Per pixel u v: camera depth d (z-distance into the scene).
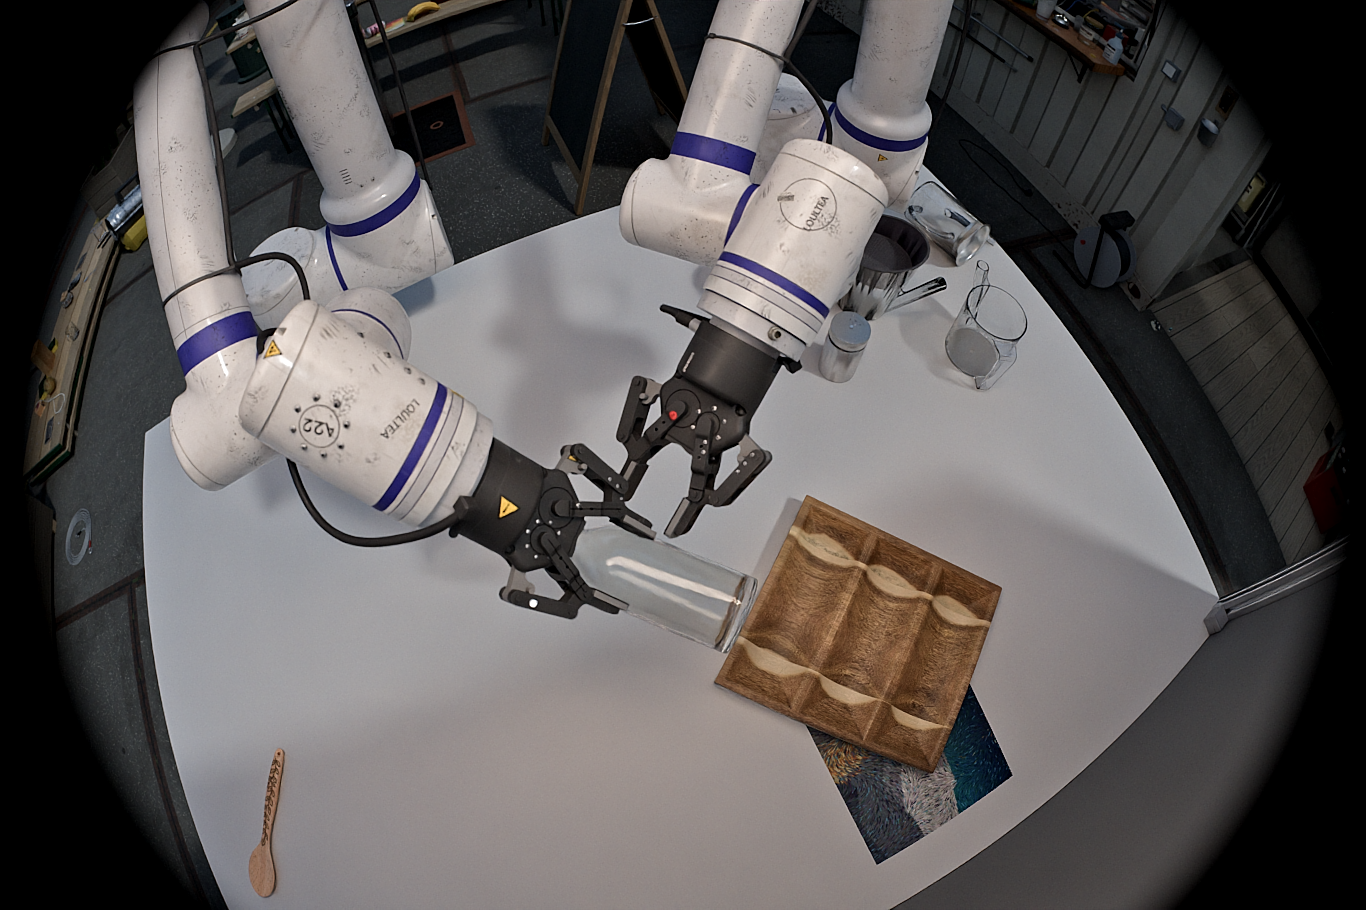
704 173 0.552
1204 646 0.744
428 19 2.361
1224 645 0.671
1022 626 0.797
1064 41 1.555
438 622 0.799
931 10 0.564
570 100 2.053
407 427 0.352
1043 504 0.880
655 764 0.725
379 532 0.853
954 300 1.053
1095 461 0.914
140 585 1.552
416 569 0.830
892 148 0.811
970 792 0.694
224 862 0.585
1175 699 0.662
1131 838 0.417
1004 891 0.499
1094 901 0.356
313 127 0.559
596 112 1.845
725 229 0.559
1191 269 2.309
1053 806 0.645
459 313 1.026
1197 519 1.711
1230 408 1.934
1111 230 1.875
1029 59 1.972
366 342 0.351
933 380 0.975
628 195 0.573
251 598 0.795
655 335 1.003
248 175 2.555
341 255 0.755
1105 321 2.090
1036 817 0.648
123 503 1.690
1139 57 1.520
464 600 0.814
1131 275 2.001
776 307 0.441
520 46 2.948
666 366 0.977
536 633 0.798
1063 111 2.023
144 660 1.431
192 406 0.385
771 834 0.683
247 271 0.725
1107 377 1.966
